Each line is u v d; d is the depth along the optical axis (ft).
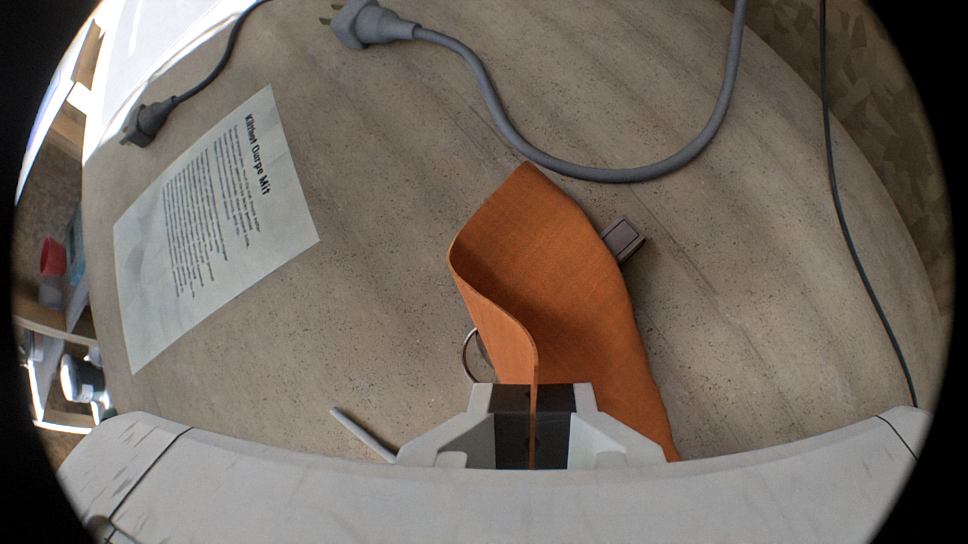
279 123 0.791
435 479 0.217
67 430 2.990
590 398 0.344
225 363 0.700
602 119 0.678
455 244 0.527
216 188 0.787
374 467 0.227
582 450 0.316
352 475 0.217
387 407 0.636
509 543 0.171
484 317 0.435
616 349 0.536
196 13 0.992
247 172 0.778
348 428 0.618
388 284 0.677
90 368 3.468
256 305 0.711
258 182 0.767
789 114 0.624
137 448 0.206
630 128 0.667
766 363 0.554
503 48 0.740
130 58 1.055
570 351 0.550
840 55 0.680
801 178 0.599
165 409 0.706
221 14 0.961
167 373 0.721
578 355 0.549
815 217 0.581
